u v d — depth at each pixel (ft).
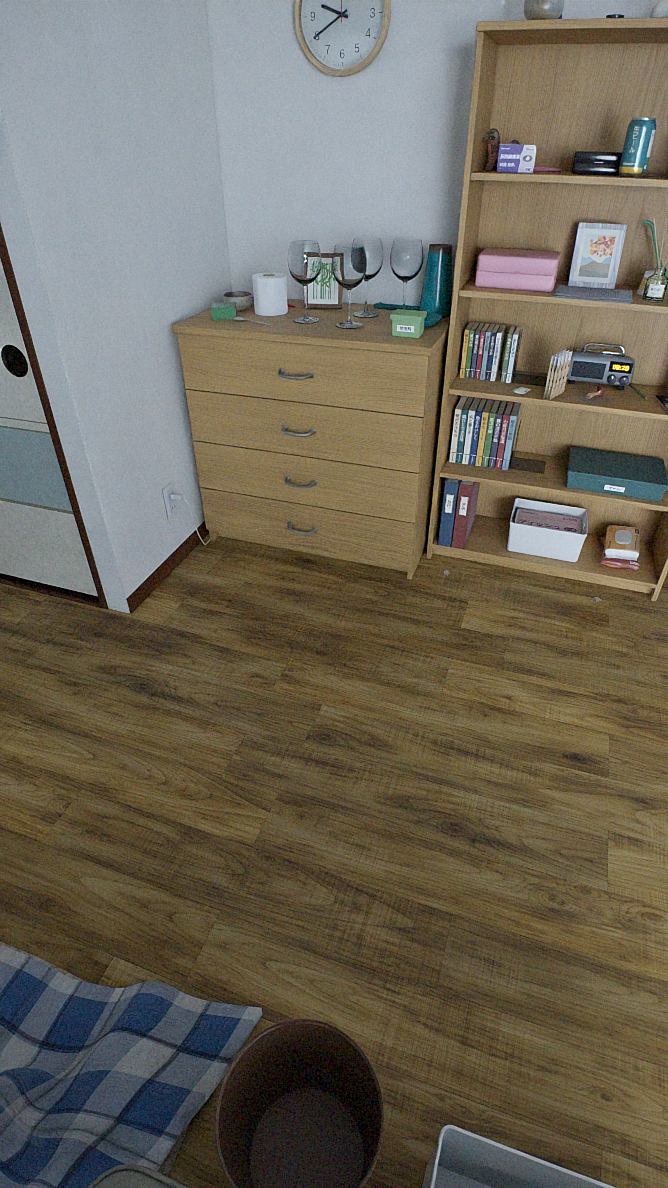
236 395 6.435
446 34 5.286
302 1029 2.869
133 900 4.184
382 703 5.625
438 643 6.270
